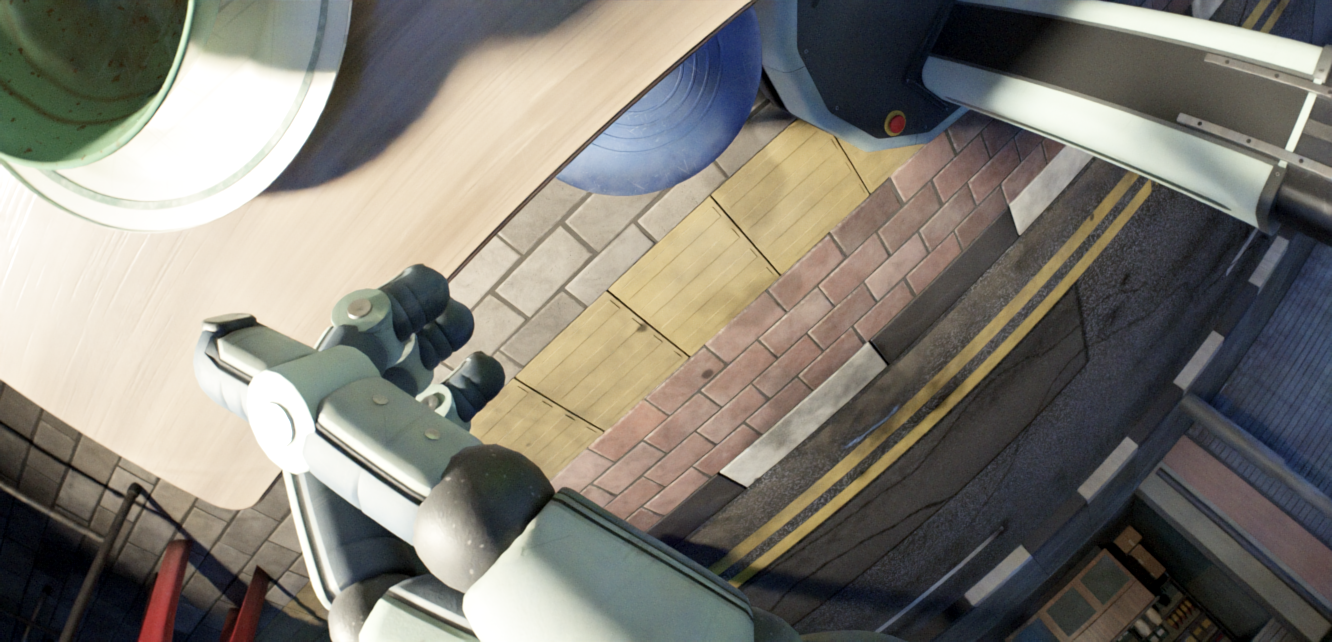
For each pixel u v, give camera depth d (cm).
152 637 63.0
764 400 146.3
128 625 83.1
